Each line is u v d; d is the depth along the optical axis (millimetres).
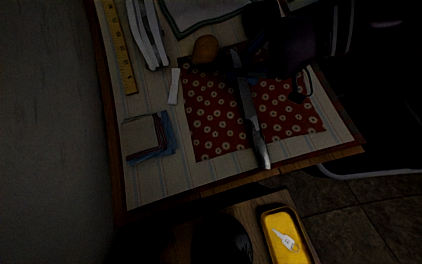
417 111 1190
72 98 361
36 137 275
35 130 277
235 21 469
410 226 1018
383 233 1009
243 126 380
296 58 220
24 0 356
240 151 365
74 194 303
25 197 245
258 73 257
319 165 879
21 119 267
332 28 199
